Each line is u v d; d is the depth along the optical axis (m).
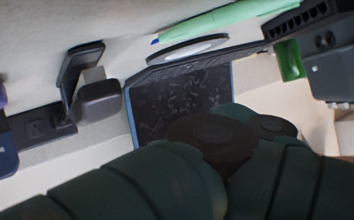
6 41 0.137
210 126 0.096
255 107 0.903
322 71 0.471
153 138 0.623
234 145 0.088
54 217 0.058
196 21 0.213
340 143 1.087
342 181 0.075
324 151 1.050
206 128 0.095
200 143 0.088
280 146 0.090
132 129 0.595
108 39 0.208
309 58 0.497
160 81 0.601
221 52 0.492
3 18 0.110
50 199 0.064
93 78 0.200
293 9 0.282
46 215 0.058
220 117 0.103
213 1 0.190
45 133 0.501
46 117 0.507
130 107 0.582
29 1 0.105
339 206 0.071
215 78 0.668
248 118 0.179
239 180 0.082
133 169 0.075
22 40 0.145
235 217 0.083
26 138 0.486
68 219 0.058
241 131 0.095
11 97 0.307
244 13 0.202
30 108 0.483
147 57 0.343
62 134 0.517
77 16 0.141
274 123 0.174
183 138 0.090
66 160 0.633
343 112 1.140
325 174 0.077
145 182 0.071
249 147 0.087
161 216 0.067
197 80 0.645
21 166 0.567
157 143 0.089
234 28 0.324
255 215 0.080
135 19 0.180
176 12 0.192
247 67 0.876
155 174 0.073
